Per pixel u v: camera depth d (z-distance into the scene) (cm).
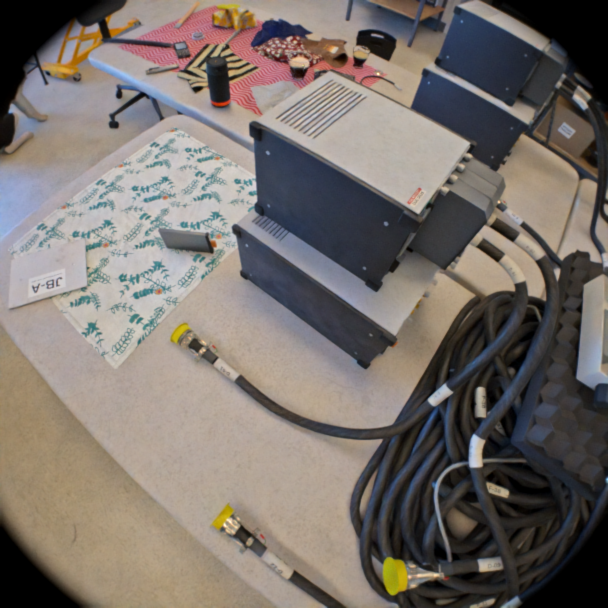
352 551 51.7
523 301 43.8
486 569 40.7
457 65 82.2
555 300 42.2
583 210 92.3
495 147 88.9
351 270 52.3
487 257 80.1
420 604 44.5
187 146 87.9
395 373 65.6
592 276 55.0
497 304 60.7
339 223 45.5
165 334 65.1
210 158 86.5
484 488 43.5
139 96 191.5
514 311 44.6
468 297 74.6
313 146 39.9
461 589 43.0
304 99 44.5
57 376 59.6
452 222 44.9
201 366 63.0
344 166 38.9
